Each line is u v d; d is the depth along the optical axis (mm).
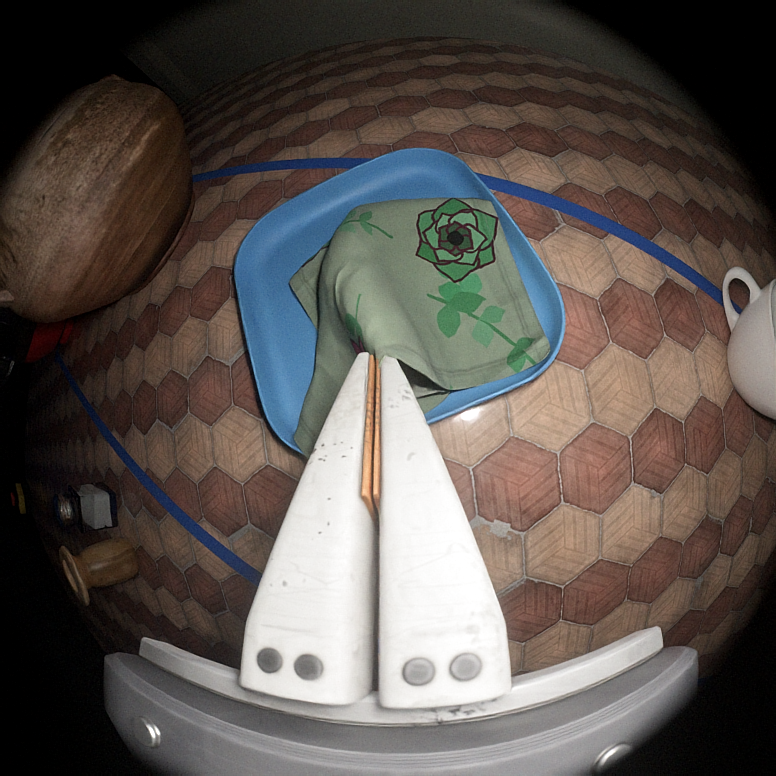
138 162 120
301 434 159
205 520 197
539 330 145
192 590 197
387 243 162
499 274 156
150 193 151
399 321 115
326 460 62
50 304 130
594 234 144
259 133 239
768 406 63
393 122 193
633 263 136
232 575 187
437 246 165
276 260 199
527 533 142
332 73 231
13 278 86
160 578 210
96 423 259
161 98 111
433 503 50
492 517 148
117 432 241
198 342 213
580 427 140
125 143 101
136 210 147
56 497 166
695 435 115
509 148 164
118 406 244
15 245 73
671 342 125
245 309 176
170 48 232
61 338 309
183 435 209
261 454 187
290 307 190
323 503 54
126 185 123
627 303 136
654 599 107
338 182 173
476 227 154
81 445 273
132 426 232
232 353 202
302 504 54
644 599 110
